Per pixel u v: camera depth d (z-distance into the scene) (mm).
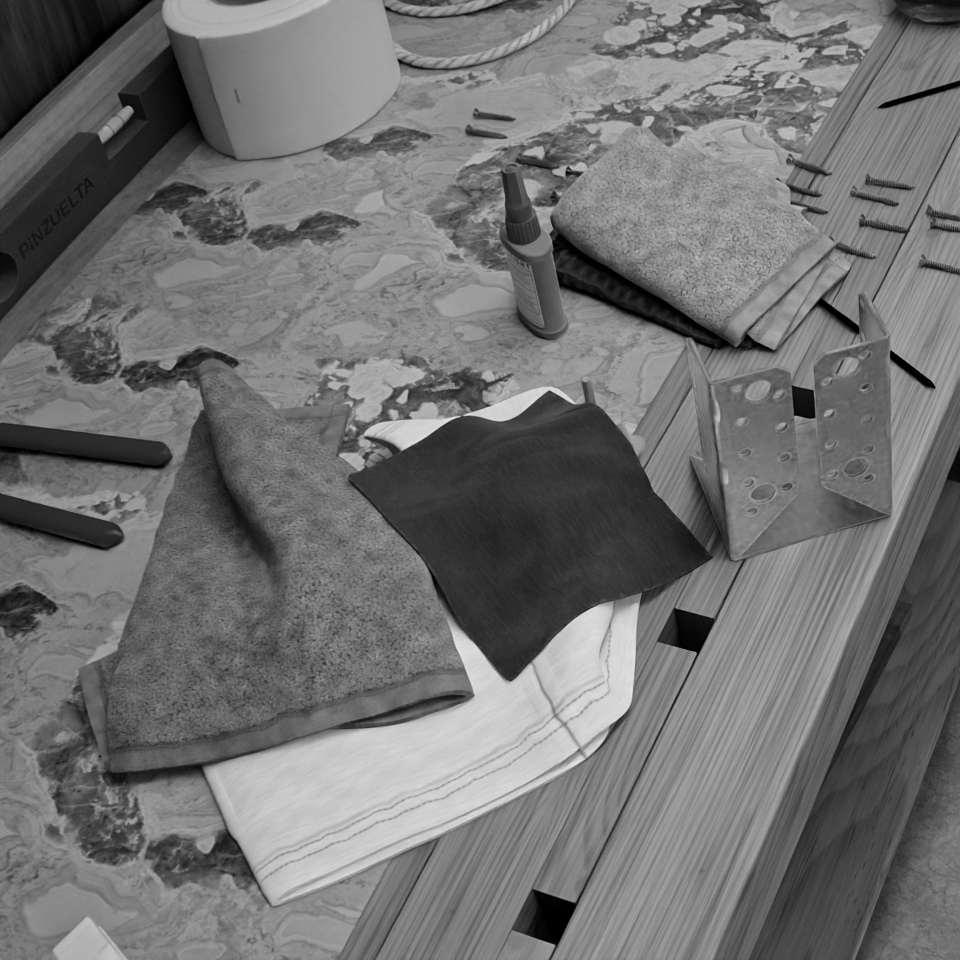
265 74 940
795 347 843
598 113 997
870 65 1018
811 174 942
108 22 1044
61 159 935
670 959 624
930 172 938
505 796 673
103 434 820
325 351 865
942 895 1604
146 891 651
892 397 816
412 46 1074
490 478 739
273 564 716
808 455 790
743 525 729
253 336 878
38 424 846
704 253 838
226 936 636
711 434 687
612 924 635
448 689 686
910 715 1486
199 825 671
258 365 862
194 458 806
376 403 834
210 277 918
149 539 782
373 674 689
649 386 829
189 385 856
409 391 839
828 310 856
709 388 656
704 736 691
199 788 684
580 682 685
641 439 796
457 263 906
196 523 764
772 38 1045
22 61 971
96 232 963
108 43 996
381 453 810
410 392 838
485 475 741
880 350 670
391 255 916
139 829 671
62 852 664
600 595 711
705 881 646
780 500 724
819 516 764
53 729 708
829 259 873
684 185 862
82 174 948
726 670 712
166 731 683
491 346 857
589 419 769
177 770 690
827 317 858
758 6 1075
